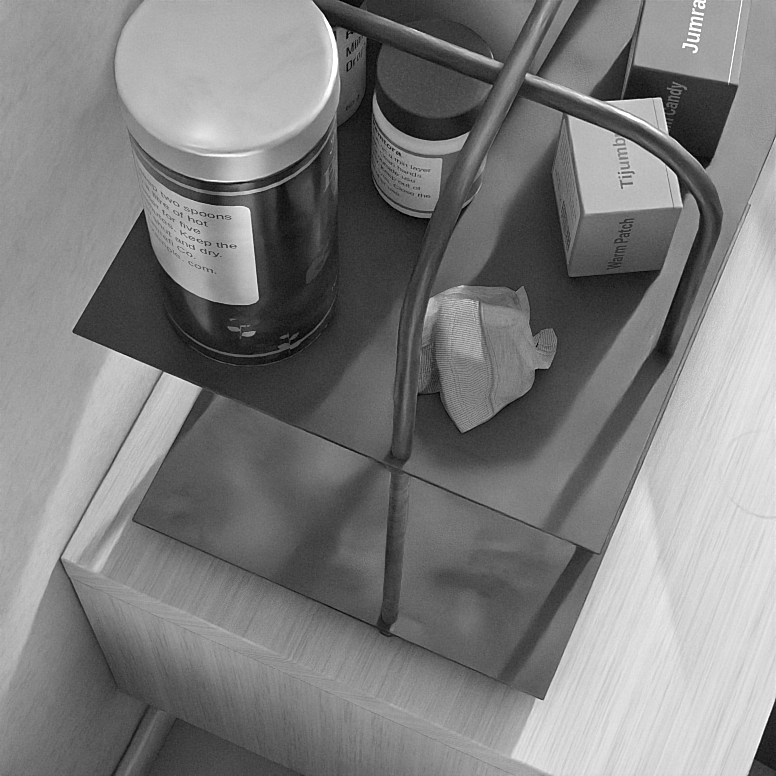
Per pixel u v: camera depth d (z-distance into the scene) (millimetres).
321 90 592
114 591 960
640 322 744
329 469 954
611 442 722
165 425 981
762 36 804
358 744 1028
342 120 777
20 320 764
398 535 798
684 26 738
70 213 770
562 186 747
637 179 712
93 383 892
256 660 960
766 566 955
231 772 1354
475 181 750
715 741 916
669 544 959
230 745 1363
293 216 633
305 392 728
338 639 934
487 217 763
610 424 725
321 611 940
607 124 615
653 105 727
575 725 918
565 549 939
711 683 928
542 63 788
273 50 599
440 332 724
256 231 631
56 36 684
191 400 988
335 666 928
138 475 969
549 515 709
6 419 795
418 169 725
